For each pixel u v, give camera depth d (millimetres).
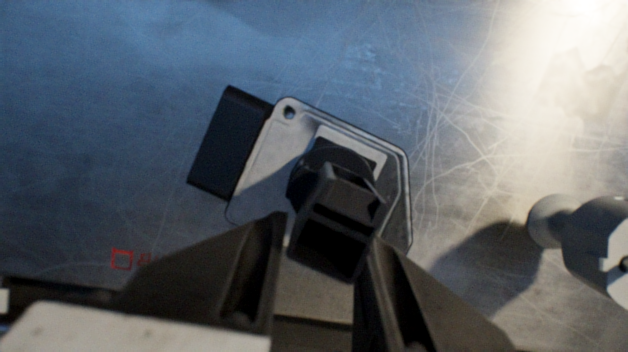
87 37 177
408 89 180
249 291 97
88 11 175
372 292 102
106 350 65
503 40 177
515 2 174
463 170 185
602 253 135
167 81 179
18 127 183
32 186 186
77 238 190
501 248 190
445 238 189
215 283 89
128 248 190
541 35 176
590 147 183
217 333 73
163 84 180
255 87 180
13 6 175
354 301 119
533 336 196
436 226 188
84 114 182
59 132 183
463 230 189
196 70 179
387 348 82
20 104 181
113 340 67
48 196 187
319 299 194
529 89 179
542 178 185
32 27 176
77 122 182
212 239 106
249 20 176
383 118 181
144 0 175
